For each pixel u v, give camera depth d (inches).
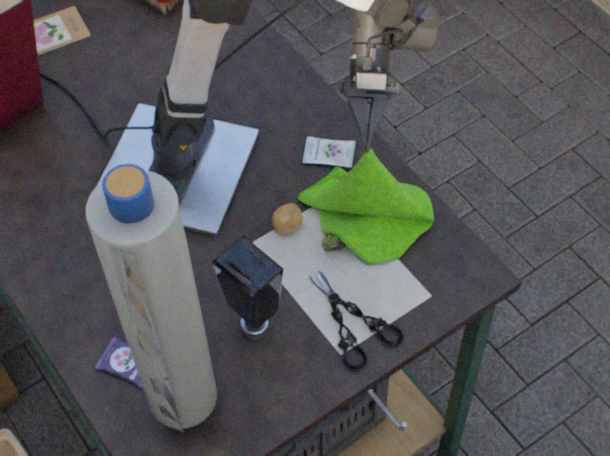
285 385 58.49
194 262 63.17
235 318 60.95
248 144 67.56
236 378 58.79
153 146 64.17
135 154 67.27
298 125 69.03
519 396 92.14
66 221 65.05
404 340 59.93
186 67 58.49
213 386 54.77
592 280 98.76
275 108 69.89
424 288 61.83
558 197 104.23
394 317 60.77
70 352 59.91
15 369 94.61
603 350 94.53
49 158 67.87
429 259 62.98
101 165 67.47
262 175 66.77
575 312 96.84
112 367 58.96
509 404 91.74
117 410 57.83
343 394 58.11
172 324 46.53
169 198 41.97
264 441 56.64
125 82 71.45
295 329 60.47
